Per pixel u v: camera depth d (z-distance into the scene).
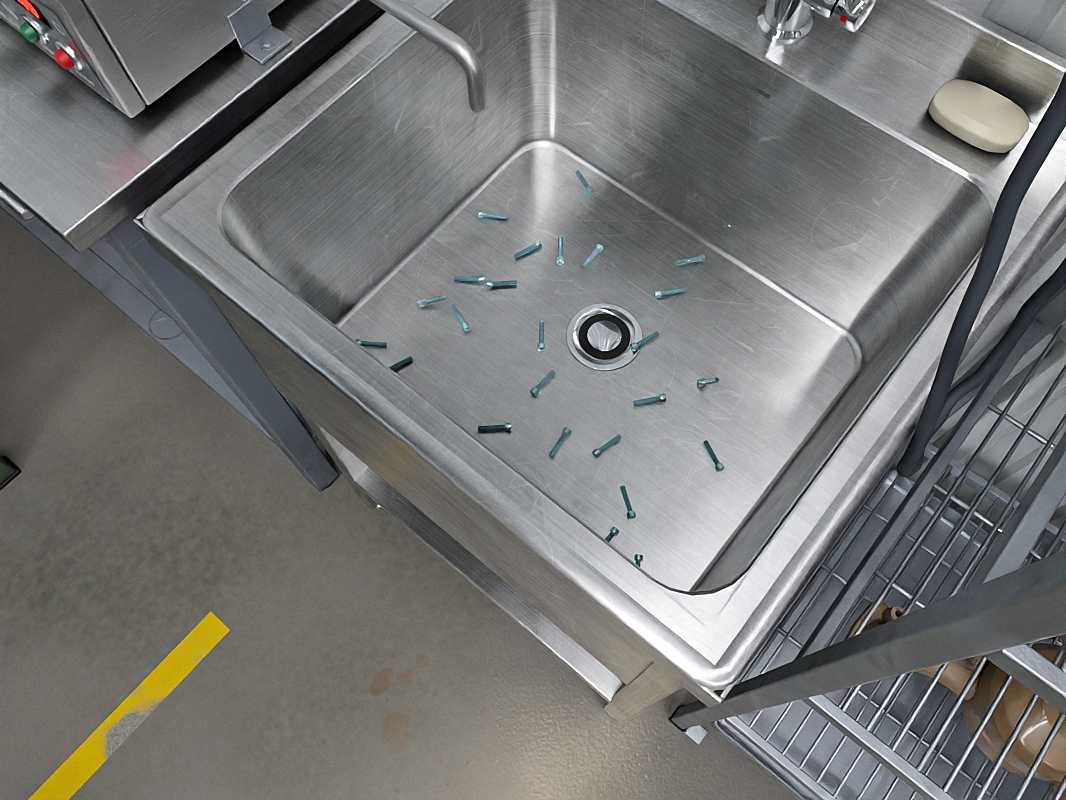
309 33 0.817
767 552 0.614
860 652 0.568
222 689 1.435
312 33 0.817
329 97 0.786
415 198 0.989
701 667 0.581
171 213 0.736
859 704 1.227
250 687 1.435
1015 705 0.955
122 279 1.525
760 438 0.950
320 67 0.799
